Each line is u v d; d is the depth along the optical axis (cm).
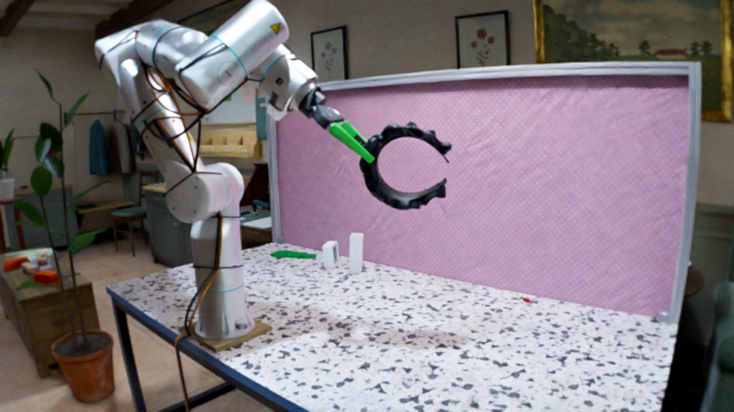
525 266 137.5
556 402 80.8
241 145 384.7
